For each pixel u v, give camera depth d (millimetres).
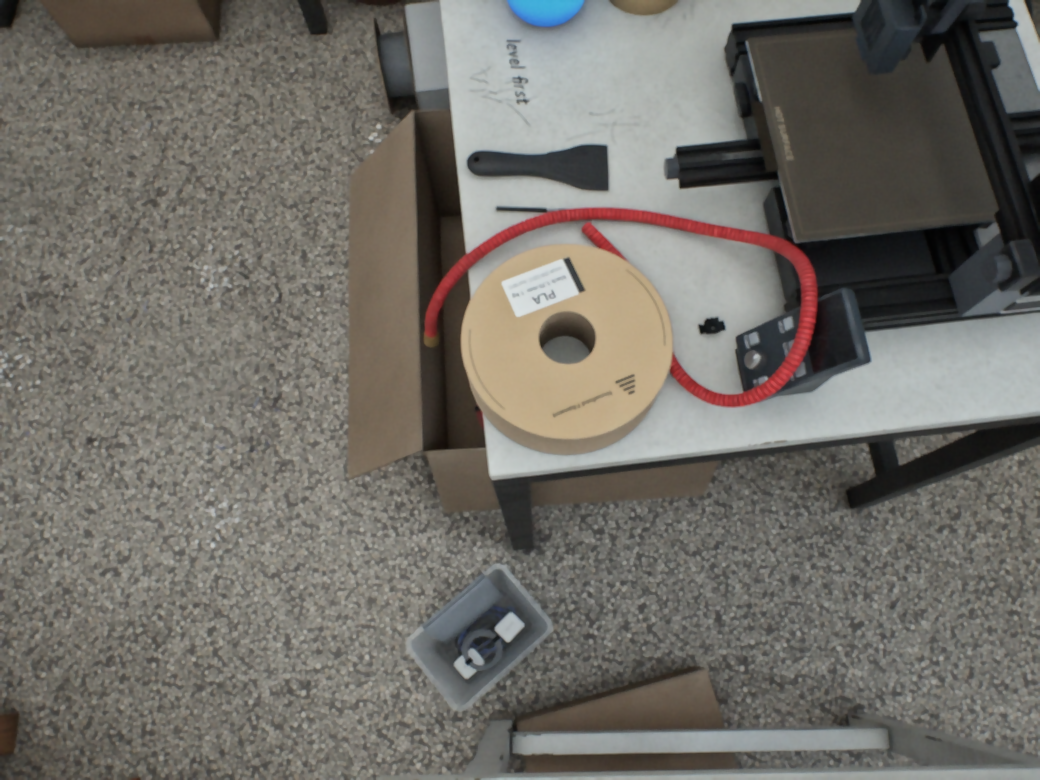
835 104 763
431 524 1481
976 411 774
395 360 1255
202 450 1520
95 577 1446
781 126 755
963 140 752
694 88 885
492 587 1303
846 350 668
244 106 1756
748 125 843
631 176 850
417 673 1401
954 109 762
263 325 1599
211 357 1577
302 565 1456
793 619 1435
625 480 1298
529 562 1462
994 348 794
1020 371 787
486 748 1041
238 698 1386
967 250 778
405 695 1390
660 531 1481
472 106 875
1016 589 1455
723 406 728
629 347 720
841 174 739
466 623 1345
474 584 1254
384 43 1614
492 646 1374
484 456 1181
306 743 1365
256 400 1551
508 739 1153
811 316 684
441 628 1270
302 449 1522
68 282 1623
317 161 1716
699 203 841
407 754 1361
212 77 1779
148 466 1509
